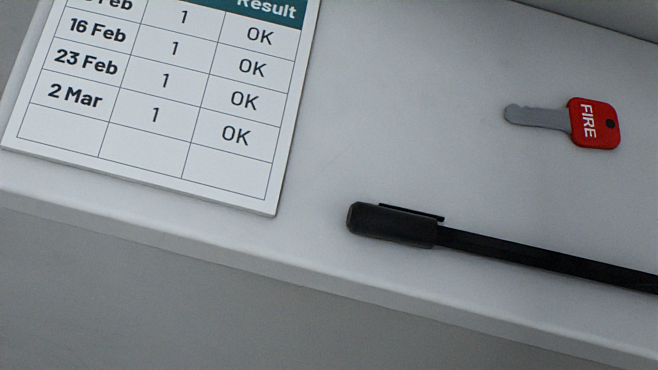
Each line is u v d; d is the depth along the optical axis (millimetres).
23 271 857
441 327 726
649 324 349
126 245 752
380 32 403
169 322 868
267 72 390
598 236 365
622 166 378
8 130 377
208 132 378
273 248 361
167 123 379
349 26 404
